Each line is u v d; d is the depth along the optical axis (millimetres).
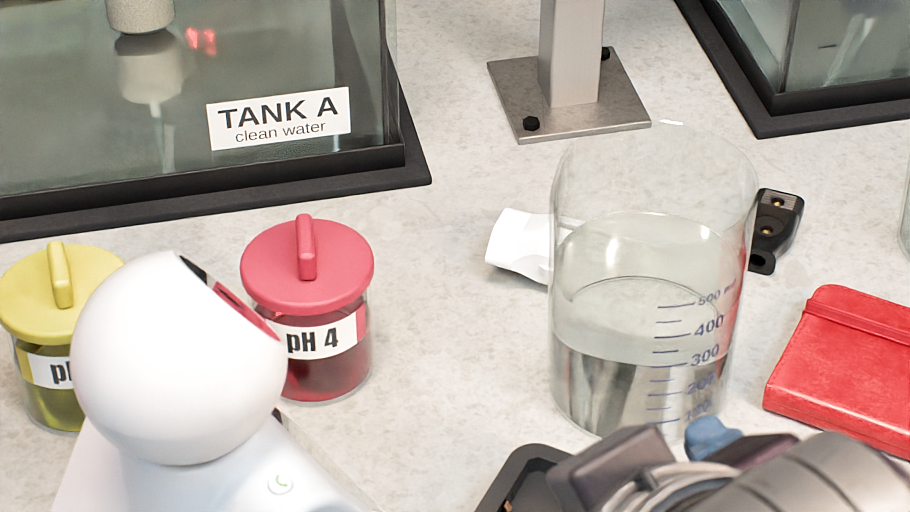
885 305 801
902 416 744
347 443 753
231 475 604
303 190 885
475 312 821
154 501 609
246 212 880
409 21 1024
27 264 742
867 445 376
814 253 858
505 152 922
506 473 699
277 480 597
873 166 915
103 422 572
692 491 442
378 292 832
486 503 686
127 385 560
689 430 633
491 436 757
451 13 1032
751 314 822
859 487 360
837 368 767
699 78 979
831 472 365
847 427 750
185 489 601
